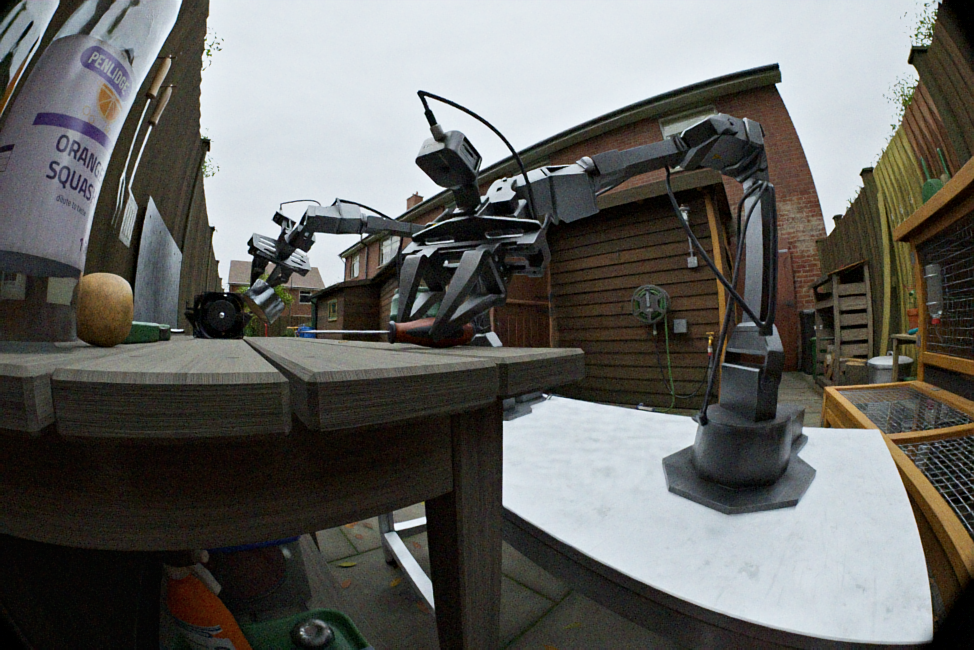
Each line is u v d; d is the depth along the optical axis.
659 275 2.625
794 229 3.112
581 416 0.656
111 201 0.376
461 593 0.181
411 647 0.449
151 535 0.068
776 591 0.091
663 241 2.585
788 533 0.140
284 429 0.085
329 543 0.843
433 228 0.314
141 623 0.164
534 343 3.306
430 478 0.177
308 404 0.090
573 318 3.317
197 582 0.191
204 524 0.089
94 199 0.075
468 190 0.289
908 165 0.472
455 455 0.189
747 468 0.231
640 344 2.745
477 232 0.293
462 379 0.130
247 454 0.111
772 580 0.103
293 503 0.121
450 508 0.191
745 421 0.255
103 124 0.063
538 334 3.362
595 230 3.125
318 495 0.131
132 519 0.064
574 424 0.600
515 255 0.293
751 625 0.078
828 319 2.092
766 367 0.242
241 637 0.189
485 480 0.202
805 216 2.946
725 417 0.284
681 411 2.324
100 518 0.051
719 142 0.289
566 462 0.414
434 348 0.257
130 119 0.354
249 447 0.112
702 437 0.295
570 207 0.357
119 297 0.115
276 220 0.585
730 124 0.263
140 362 0.074
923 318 0.304
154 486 0.077
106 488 0.059
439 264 0.307
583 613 0.541
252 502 0.108
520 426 0.611
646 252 2.719
